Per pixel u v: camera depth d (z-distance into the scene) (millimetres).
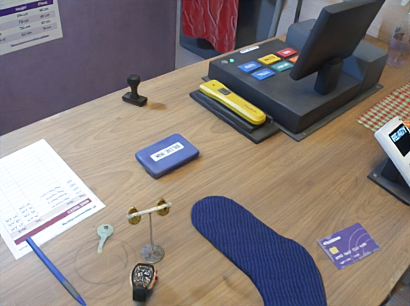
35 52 1508
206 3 1565
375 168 629
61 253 472
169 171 598
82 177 581
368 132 723
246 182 596
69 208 530
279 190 586
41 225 503
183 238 506
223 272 468
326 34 586
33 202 533
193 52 1922
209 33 1636
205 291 446
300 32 868
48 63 1580
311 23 901
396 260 491
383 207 569
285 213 550
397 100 830
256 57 827
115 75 1874
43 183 564
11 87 1518
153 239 501
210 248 496
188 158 611
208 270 469
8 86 1506
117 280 449
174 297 437
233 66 786
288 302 431
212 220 522
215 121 717
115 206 541
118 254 479
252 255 481
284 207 559
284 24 1409
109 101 749
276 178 607
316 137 699
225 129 699
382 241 517
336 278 467
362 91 815
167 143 633
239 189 583
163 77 834
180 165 609
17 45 1435
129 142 654
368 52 794
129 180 583
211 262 479
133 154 631
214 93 729
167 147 625
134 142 655
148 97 767
